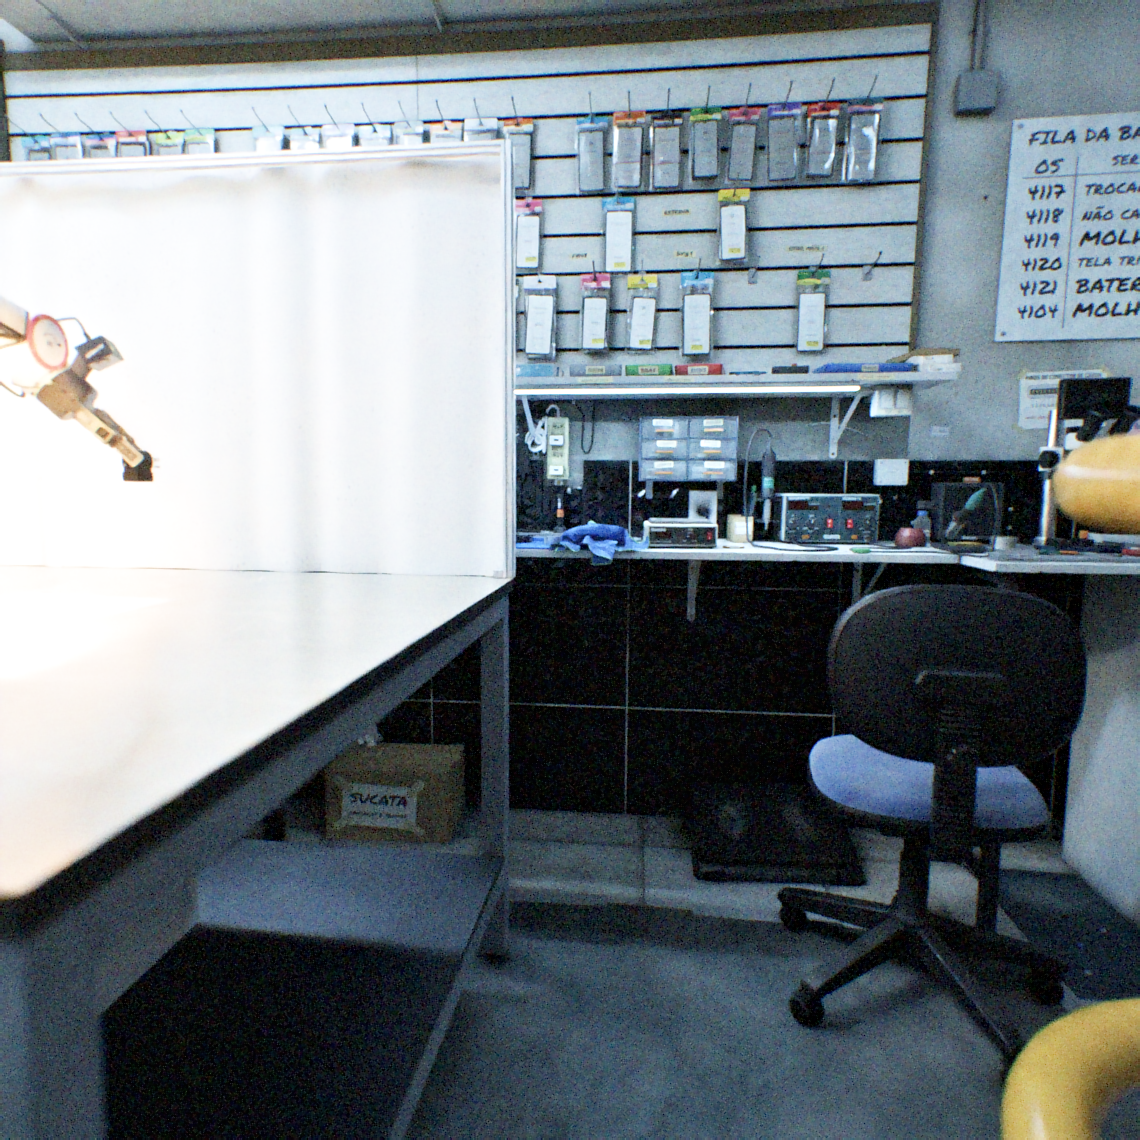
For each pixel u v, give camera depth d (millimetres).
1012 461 2082
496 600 1399
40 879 382
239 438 1631
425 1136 1189
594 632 2259
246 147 2195
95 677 761
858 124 1991
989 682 1210
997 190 2017
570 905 1821
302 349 1589
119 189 1607
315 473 1625
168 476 1674
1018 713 1247
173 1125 930
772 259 2077
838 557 1741
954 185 2026
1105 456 593
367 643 921
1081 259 2009
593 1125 1210
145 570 1648
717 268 2097
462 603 1225
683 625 2228
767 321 2096
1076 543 1695
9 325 1040
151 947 1222
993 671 1225
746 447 2159
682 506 2190
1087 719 1968
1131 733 1798
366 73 2137
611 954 1636
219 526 1656
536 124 2103
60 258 1643
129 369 1652
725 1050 1367
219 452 1637
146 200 1605
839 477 2133
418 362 1544
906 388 1827
